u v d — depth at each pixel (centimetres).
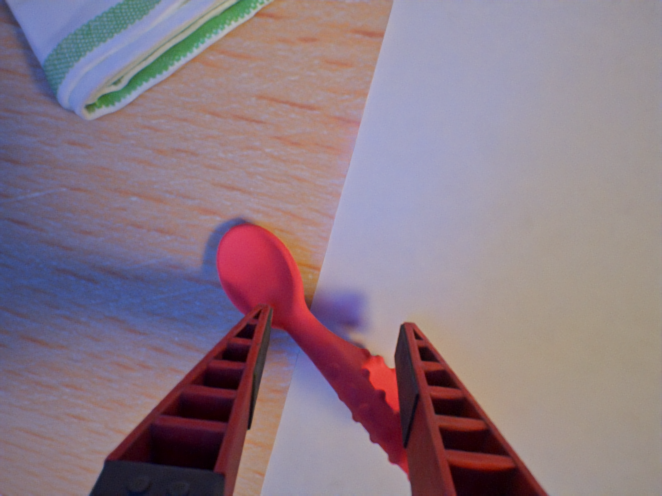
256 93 22.2
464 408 16.2
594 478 22.1
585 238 21.2
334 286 22.8
